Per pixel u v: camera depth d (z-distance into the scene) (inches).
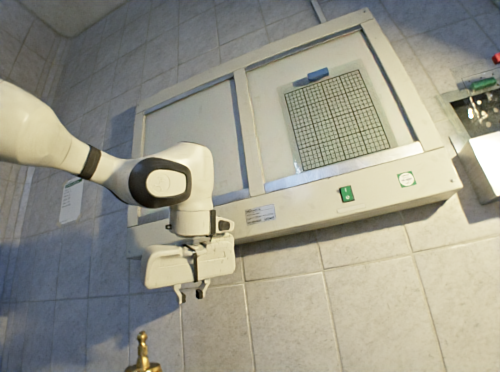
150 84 43.98
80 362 30.58
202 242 21.64
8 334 38.07
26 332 36.56
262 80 30.29
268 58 30.62
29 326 36.70
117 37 56.52
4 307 39.82
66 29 65.93
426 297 19.48
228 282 26.69
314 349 21.45
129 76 47.87
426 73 25.61
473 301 18.00
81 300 33.96
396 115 22.63
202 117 32.06
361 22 27.06
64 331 33.39
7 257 43.13
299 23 35.14
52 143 14.36
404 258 21.13
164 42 47.11
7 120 11.50
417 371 17.95
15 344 36.77
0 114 11.27
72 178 44.26
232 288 26.30
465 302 18.20
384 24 29.60
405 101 22.23
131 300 30.66
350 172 22.24
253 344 23.58
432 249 20.48
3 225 44.50
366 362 19.56
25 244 44.15
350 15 27.95
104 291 32.81
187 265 19.73
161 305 28.81
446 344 17.78
